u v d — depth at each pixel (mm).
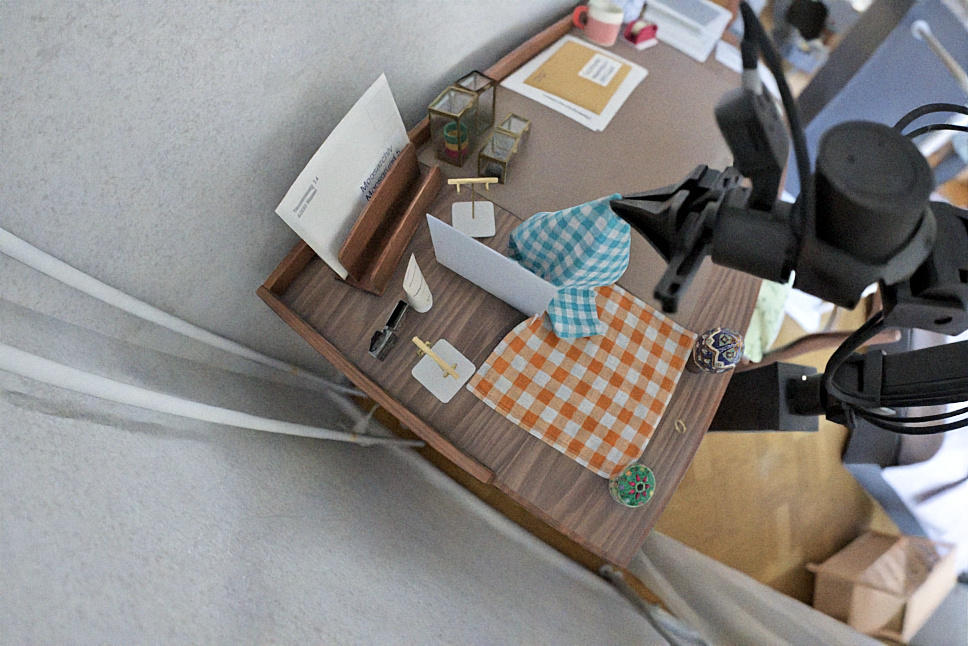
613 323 436
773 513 993
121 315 307
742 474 1047
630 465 369
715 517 1012
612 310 441
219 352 516
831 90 794
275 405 603
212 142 301
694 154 515
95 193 209
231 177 356
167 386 342
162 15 159
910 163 65
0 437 93
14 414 114
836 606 683
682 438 396
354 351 435
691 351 412
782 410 364
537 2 594
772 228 155
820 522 955
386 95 365
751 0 1233
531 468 394
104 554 116
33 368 124
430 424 410
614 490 368
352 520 425
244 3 214
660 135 526
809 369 377
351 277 450
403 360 430
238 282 475
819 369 1136
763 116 116
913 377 176
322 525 360
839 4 1729
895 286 103
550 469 393
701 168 203
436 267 462
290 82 335
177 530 186
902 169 68
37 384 151
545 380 419
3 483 79
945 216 75
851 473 934
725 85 585
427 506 707
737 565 950
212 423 367
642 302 442
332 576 282
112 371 261
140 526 159
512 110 538
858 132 85
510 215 481
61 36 95
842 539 914
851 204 88
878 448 804
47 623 54
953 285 70
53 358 185
